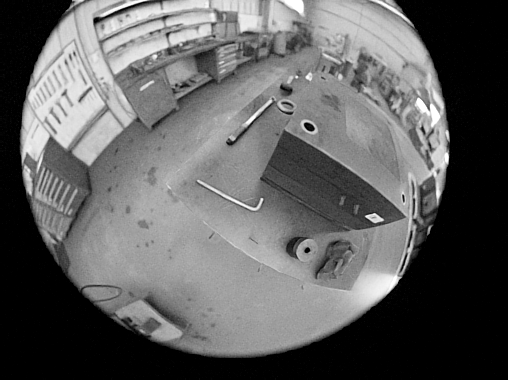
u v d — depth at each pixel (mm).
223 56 1991
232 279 669
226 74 2374
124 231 820
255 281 649
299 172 310
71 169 739
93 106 1024
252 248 350
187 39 1672
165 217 989
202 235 917
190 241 875
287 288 561
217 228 397
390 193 133
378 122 281
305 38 5622
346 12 3493
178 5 1137
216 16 1834
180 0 1079
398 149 204
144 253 728
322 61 2413
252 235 380
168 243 840
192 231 933
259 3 2435
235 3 1990
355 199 215
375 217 179
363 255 219
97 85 962
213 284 631
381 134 245
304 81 1058
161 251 779
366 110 318
